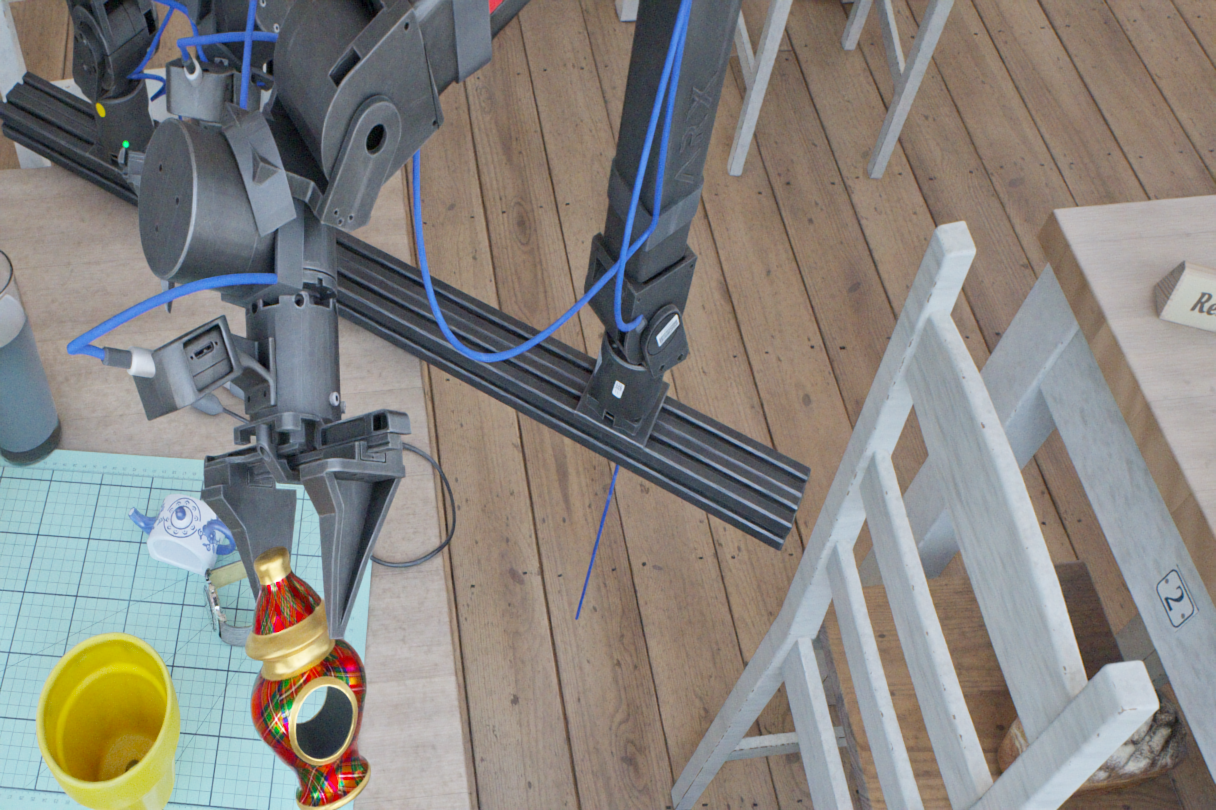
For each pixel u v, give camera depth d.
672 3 0.555
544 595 1.715
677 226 0.668
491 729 1.604
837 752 1.097
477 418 1.867
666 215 0.650
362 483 0.528
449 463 1.825
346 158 0.471
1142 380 0.887
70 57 2.335
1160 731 0.969
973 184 2.104
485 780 1.568
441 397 1.890
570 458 1.825
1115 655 1.115
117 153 0.961
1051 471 1.795
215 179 0.461
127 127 0.942
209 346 0.478
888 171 2.124
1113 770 0.967
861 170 2.127
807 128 2.186
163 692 0.692
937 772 1.061
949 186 2.102
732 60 2.288
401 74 0.464
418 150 0.526
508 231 2.070
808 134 2.178
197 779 0.742
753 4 2.370
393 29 0.446
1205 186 2.089
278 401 0.516
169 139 0.467
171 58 2.325
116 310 0.944
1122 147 2.146
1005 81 2.240
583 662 1.651
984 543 0.729
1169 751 0.971
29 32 2.375
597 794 1.555
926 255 0.775
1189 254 0.950
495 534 1.758
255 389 0.523
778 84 2.248
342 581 0.529
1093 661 1.112
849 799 1.074
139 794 0.657
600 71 2.278
